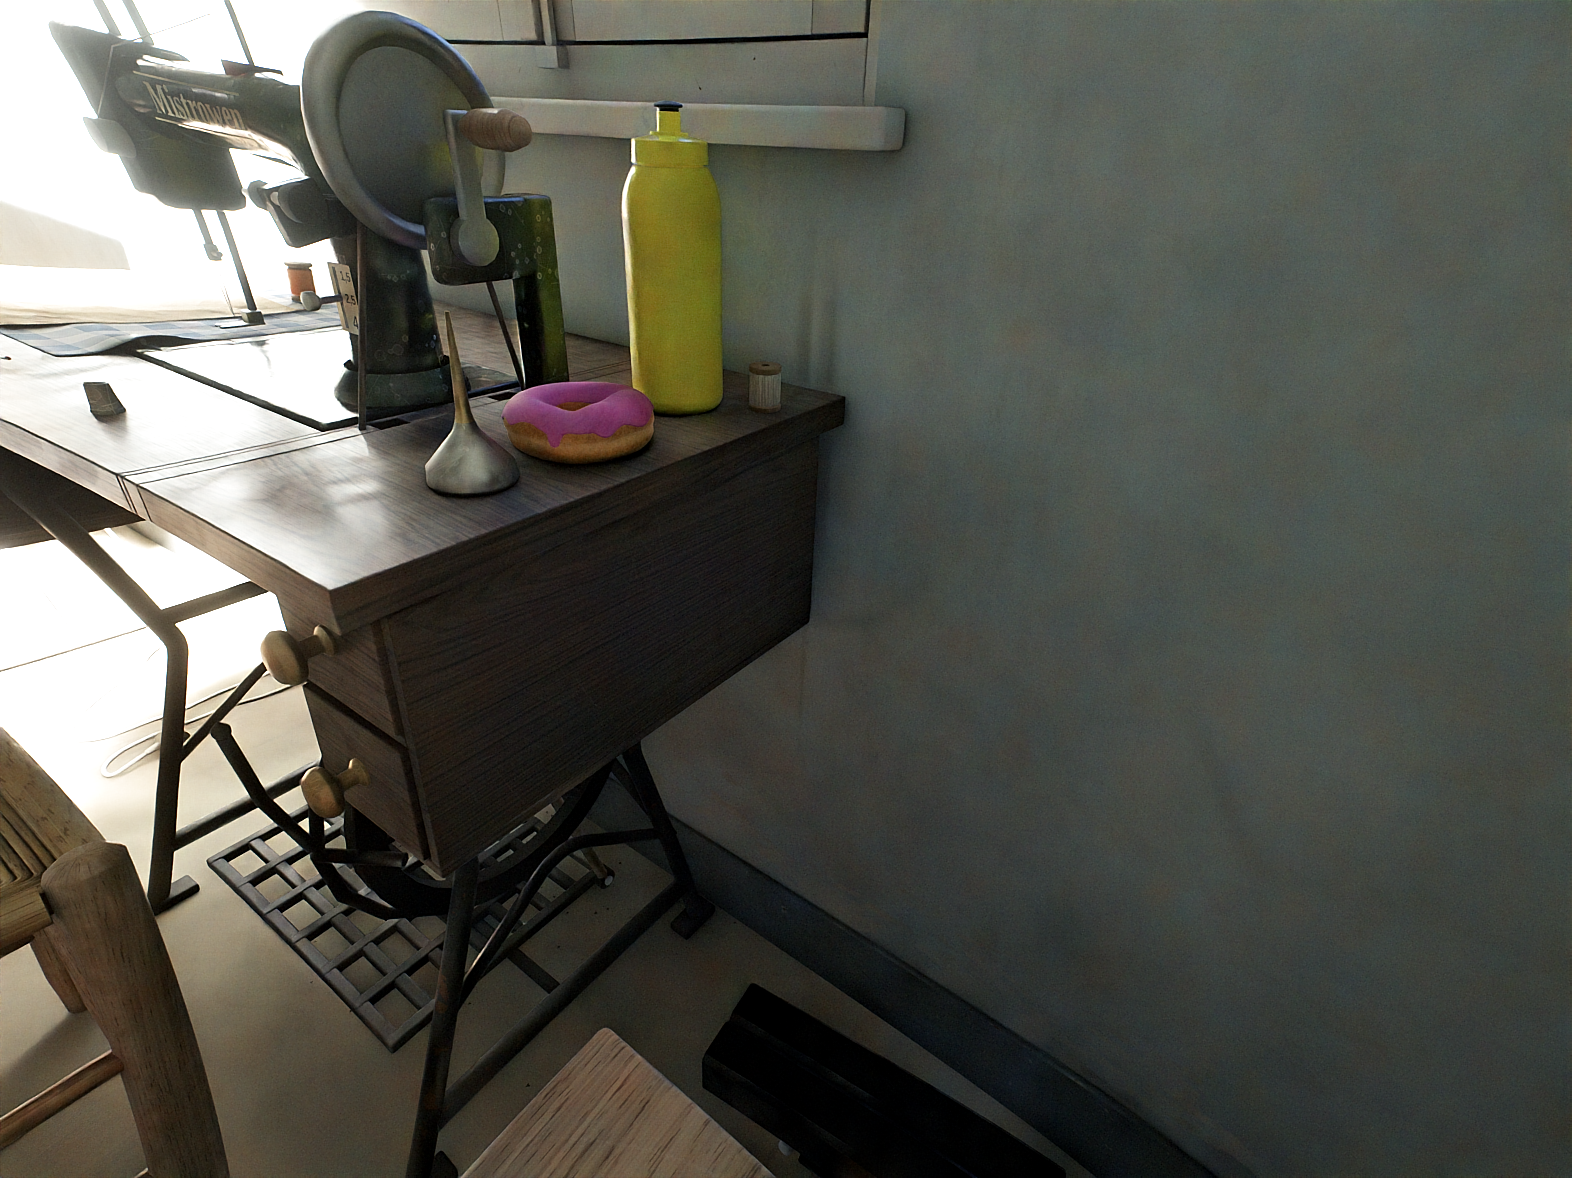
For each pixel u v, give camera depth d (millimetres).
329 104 523
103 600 1872
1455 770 574
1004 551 709
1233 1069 763
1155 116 538
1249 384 557
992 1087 955
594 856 1051
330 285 1115
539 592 533
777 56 740
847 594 832
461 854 551
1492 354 491
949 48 596
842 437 767
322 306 993
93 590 1910
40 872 657
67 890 643
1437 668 557
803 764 967
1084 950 814
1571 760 544
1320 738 613
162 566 2011
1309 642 593
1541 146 464
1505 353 489
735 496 670
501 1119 933
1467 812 581
